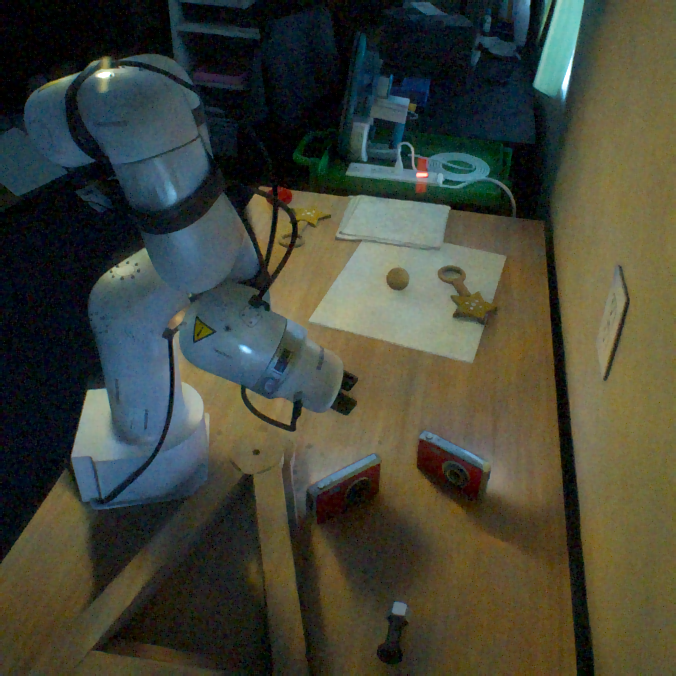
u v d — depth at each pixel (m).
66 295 2.303
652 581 0.549
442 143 1.686
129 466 0.770
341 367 0.698
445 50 1.879
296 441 0.894
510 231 1.378
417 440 0.846
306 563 0.751
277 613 0.667
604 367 0.782
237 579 0.731
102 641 0.643
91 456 0.764
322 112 2.513
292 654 0.636
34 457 1.740
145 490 0.794
